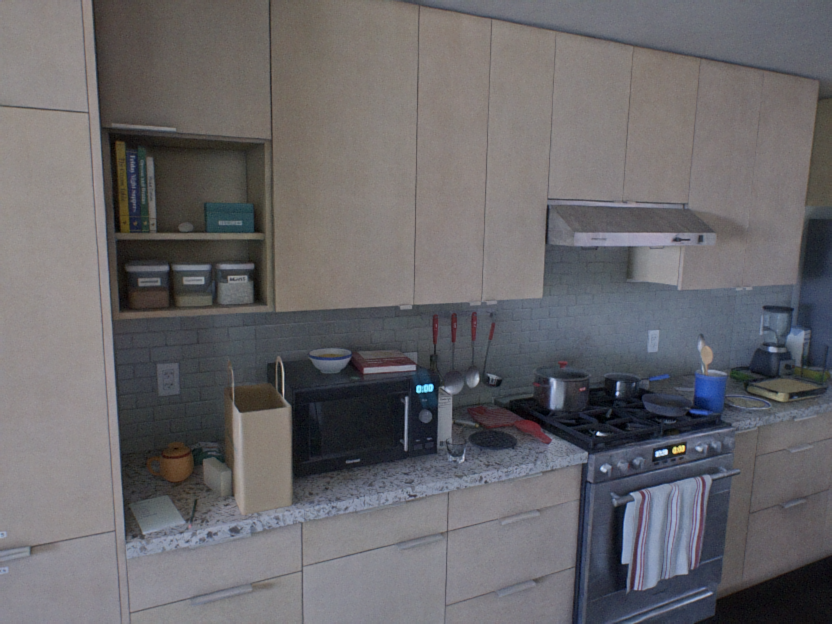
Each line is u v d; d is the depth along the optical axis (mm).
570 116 2323
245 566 1717
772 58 2613
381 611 1941
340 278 2009
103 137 1668
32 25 1317
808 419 2839
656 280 2851
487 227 2233
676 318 3212
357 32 1913
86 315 1447
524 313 2765
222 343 2187
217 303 1969
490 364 2726
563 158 2338
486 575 2112
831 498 3032
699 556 2397
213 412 2209
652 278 2871
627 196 2511
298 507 1748
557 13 2088
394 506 1879
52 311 1414
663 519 2272
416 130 2059
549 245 2771
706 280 2799
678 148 2598
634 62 2422
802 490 2904
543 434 2328
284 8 1806
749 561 2798
